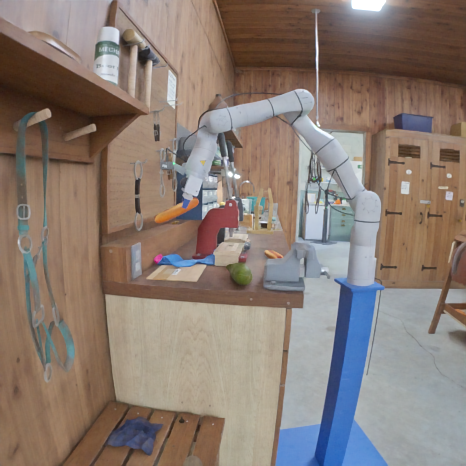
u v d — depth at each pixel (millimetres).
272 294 948
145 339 1030
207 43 2434
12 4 511
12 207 598
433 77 3896
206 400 1038
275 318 968
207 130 981
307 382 1943
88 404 897
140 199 1262
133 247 1022
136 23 1047
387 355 2239
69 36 715
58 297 774
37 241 688
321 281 4266
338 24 2871
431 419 1470
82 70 510
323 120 4304
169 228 1449
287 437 1430
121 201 1091
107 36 713
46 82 521
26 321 645
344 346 1125
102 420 925
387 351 2301
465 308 2458
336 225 7560
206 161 956
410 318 2929
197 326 1001
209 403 1039
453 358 2093
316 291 3836
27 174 638
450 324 2716
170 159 1527
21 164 526
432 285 3856
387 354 2254
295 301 943
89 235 927
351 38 3150
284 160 4446
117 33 732
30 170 647
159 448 830
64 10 674
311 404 1712
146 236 1204
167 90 1494
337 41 3275
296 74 4252
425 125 3724
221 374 1017
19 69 441
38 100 617
